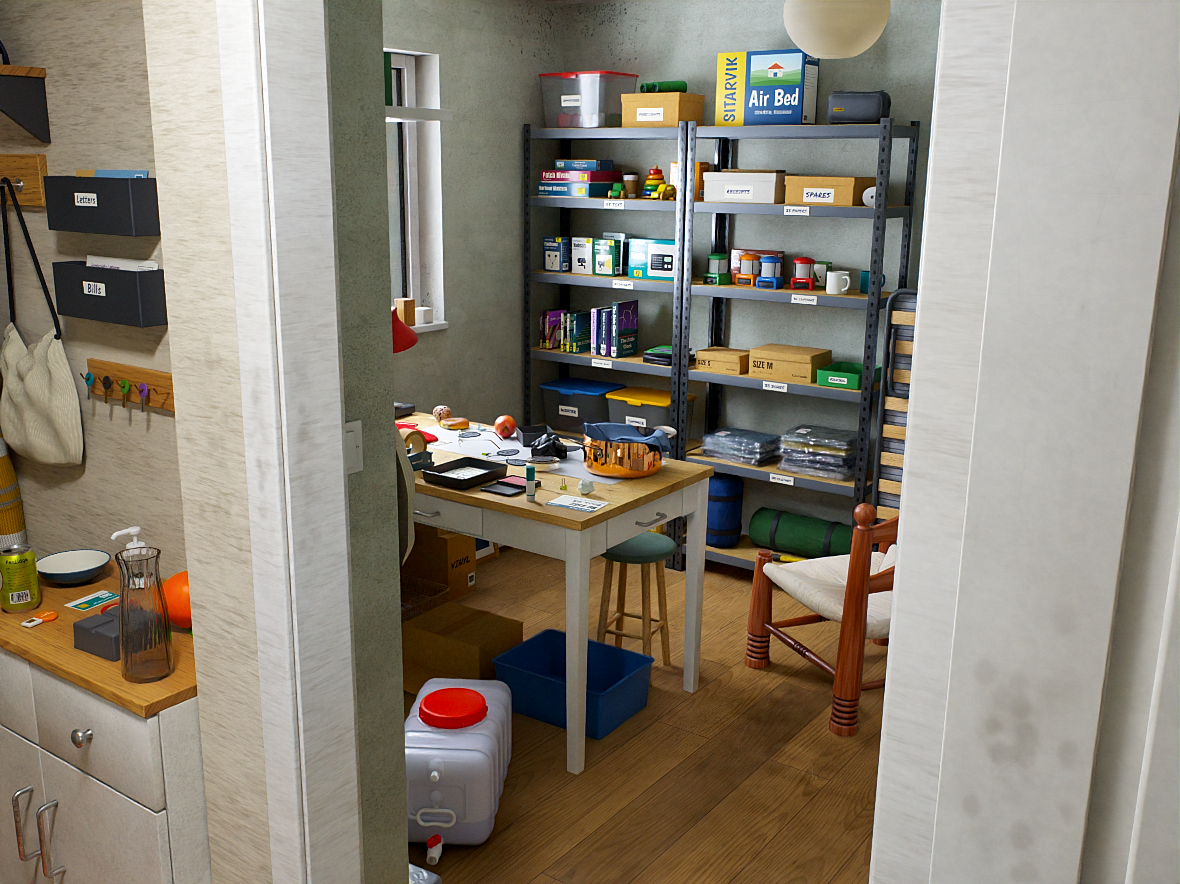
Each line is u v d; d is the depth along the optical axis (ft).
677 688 11.993
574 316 15.794
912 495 3.256
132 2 6.341
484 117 15.045
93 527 7.690
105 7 6.498
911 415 3.214
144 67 6.390
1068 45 2.426
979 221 2.998
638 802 9.833
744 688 12.009
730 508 15.054
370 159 5.772
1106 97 2.405
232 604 5.461
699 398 15.950
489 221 15.443
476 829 9.030
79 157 6.943
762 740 10.922
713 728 11.145
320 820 5.509
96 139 6.800
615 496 10.326
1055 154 2.483
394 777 6.651
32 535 8.222
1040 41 2.455
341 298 5.755
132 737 5.725
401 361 14.476
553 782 10.138
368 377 5.990
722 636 13.337
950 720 2.879
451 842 9.099
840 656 10.876
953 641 2.835
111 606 6.632
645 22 15.314
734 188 13.989
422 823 8.971
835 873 8.871
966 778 2.886
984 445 2.694
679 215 14.414
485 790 8.982
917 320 3.195
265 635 5.270
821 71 13.994
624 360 15.433
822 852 9.142
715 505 15.055
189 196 5.052
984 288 3.024
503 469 10.867
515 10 15.219
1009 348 2.618
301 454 5.057
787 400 15.138
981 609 2.777
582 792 9.981
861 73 13.703
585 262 15.786
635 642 13.142
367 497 6.119
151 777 5.689
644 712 11.457
